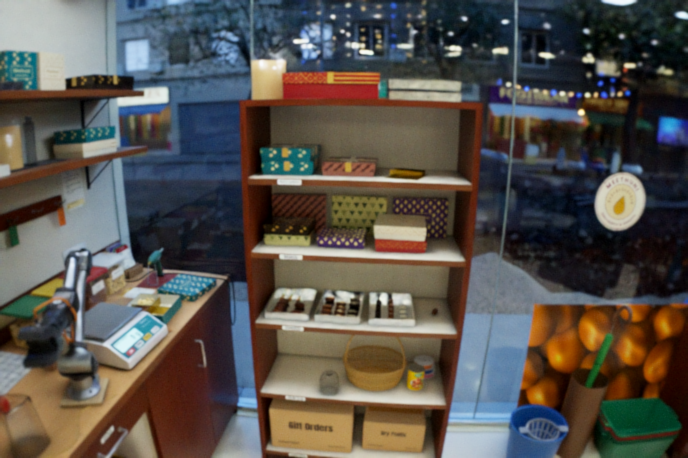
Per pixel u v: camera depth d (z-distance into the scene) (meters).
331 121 1.933
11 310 1.390
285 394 1.937
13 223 1.493
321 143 1.965
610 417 2.045
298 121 1.951
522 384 2.179
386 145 1.930
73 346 1.174
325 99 1.558
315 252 1.759
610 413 2.042
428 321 1.855
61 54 1.563
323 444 2.033
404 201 1.919
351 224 1.981
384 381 1.928
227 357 2.237
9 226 1.471
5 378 1.215
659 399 1.978
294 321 1.864
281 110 1.947
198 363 1.856
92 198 2.050
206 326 1.951
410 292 2.103
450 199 1.957
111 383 1.274
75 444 0.988
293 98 1.617
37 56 1.429
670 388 1.948
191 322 1.750
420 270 2.066
